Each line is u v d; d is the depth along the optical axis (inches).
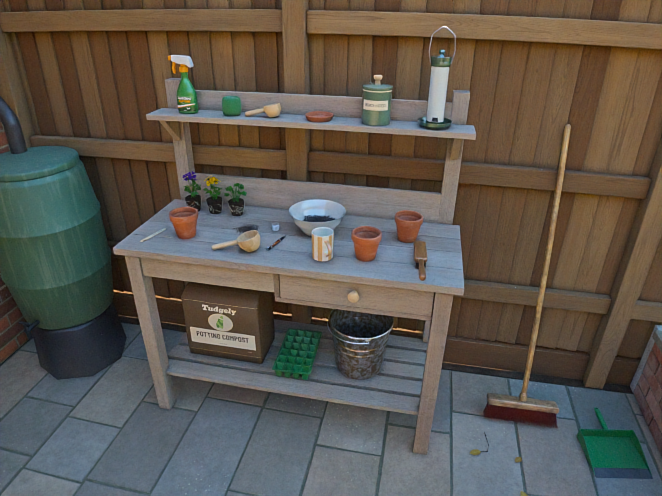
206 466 76.53
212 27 76.58
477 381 94.39
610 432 81.32
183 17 76.72
